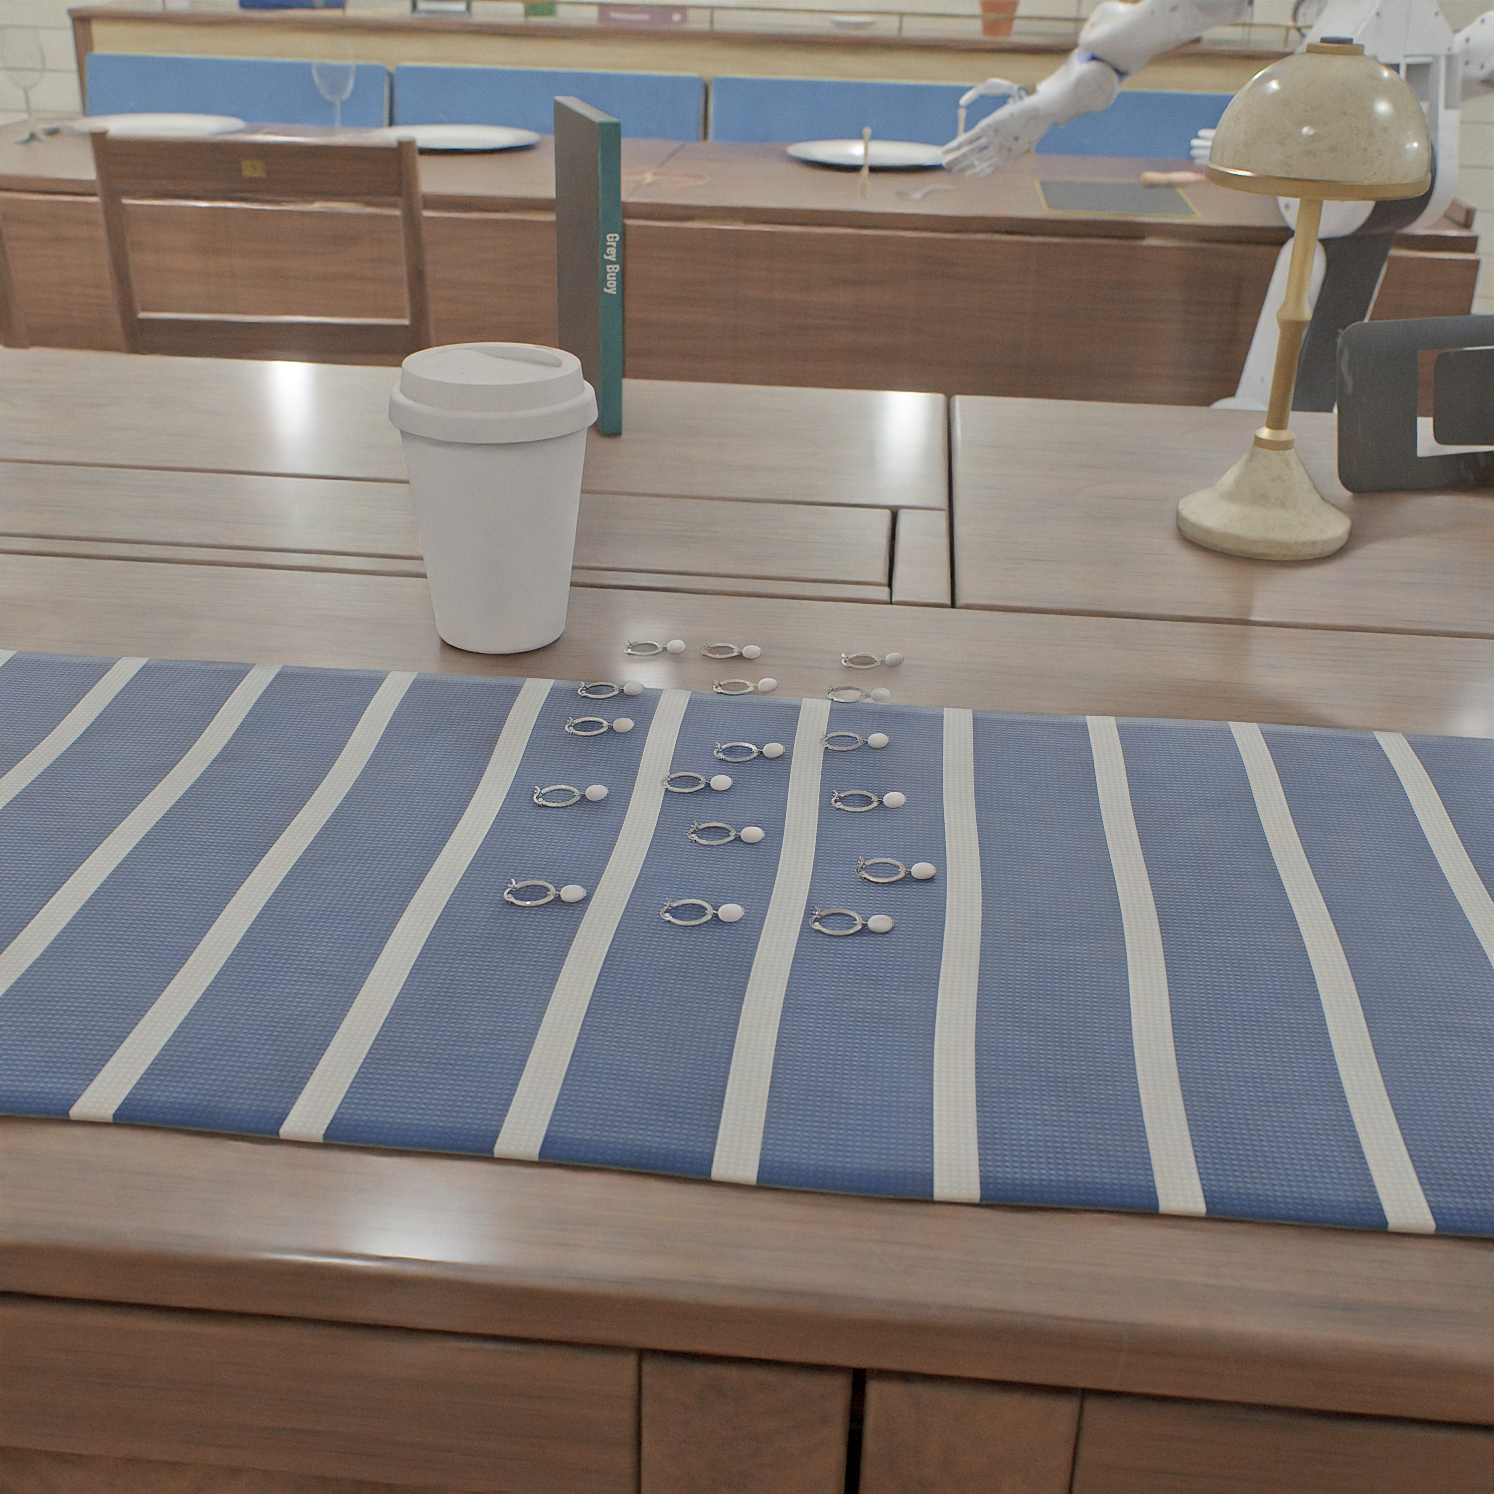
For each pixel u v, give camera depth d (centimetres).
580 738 73.5
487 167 321.3
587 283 114.6
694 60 396.9
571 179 115.9
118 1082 51.7
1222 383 293.0
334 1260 45.9
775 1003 56.5
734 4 415.2
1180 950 60.0
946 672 81.4
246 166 236.6
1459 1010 57.1
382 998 56.1
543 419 76.3
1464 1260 46.9
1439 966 59.5
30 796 67.9
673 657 82.2
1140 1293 45.4
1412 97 88.6
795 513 101.7
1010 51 389.9
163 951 58.3
